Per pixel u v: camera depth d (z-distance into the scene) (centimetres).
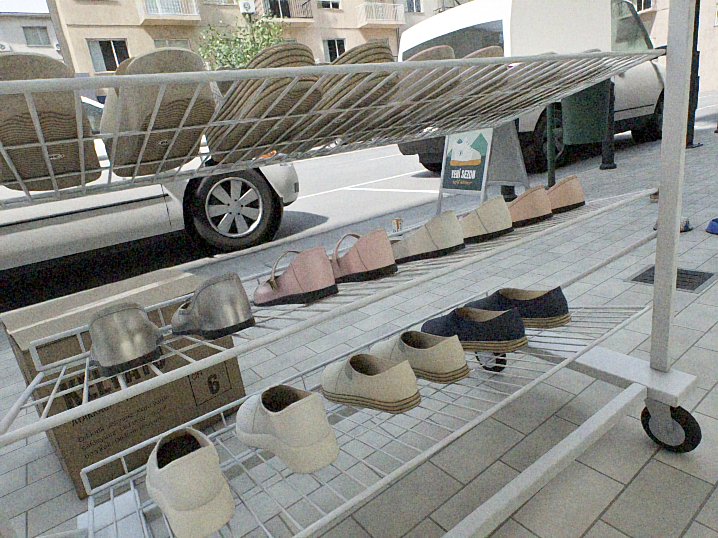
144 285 119.4
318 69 38.5
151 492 61.0
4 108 32.5
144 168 55.5
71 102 35.0
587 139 334.0
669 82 72.4
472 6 451.8
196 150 54.0
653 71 584.7
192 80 33.2
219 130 54.7
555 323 86.3
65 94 34.7
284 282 58.2
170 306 104.7
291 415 57.2
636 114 571.4
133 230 270.8
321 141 66.3
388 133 75.0
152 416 104.7
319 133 62.7
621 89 537.4
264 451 80.5
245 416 71.7
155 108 37.0
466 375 73.8
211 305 45.7
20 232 237.1
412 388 67.8
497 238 69.5
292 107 47.0
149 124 40.4
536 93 75.8
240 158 63.3
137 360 41.9
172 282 118.4
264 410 62.9
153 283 119.9
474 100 69.9
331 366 84.8
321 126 59.2
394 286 50.7
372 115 59.3
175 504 50.0
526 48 438.4
